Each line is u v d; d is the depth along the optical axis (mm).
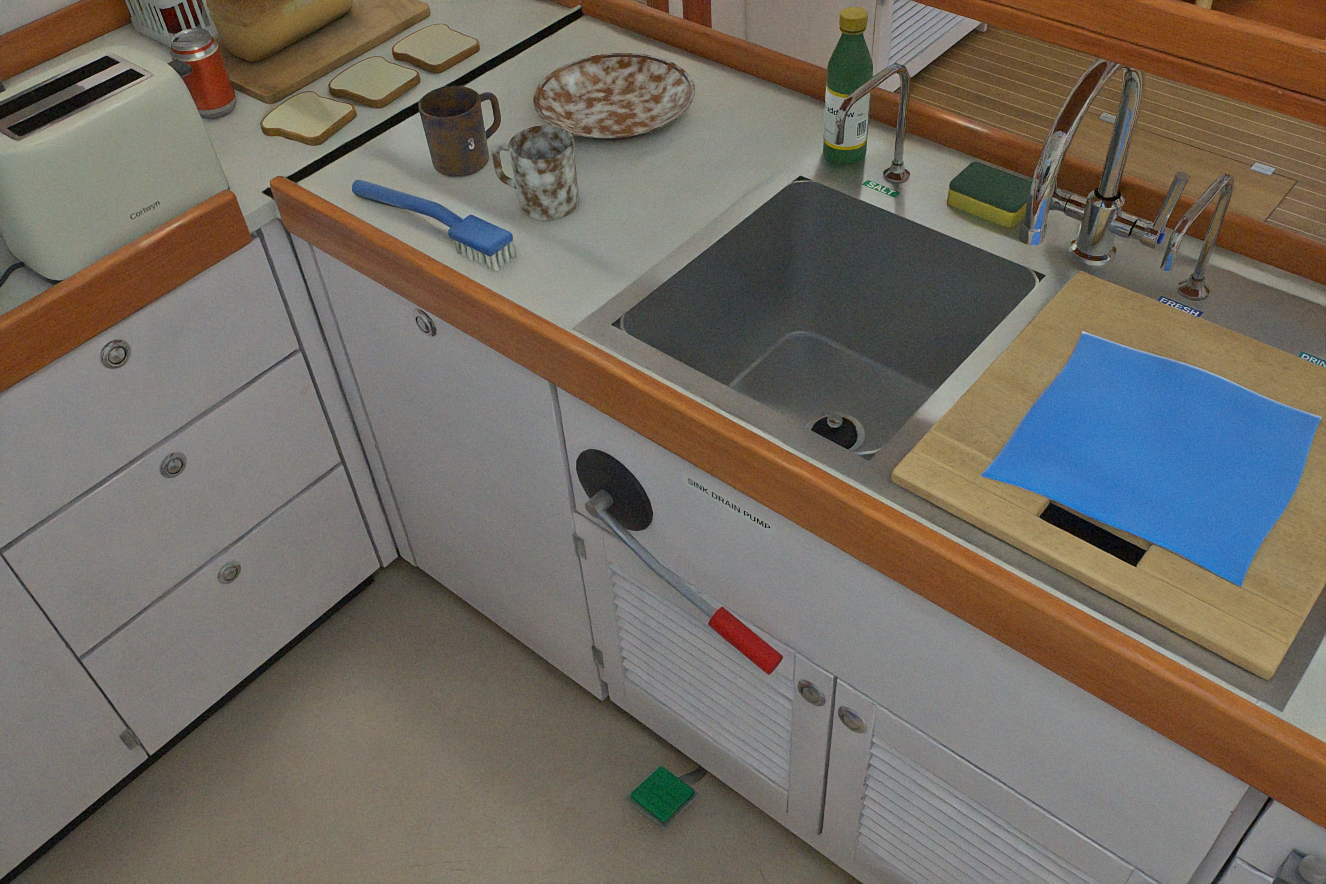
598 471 1450
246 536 1868
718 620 1391
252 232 1640
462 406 1625
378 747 2035
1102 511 1127
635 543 1435
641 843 1892
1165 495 1138
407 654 2163
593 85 1747
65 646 1686
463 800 1959
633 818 1922
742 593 1420
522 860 1883
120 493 1641
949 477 1170
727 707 1646
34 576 1593
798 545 1275
